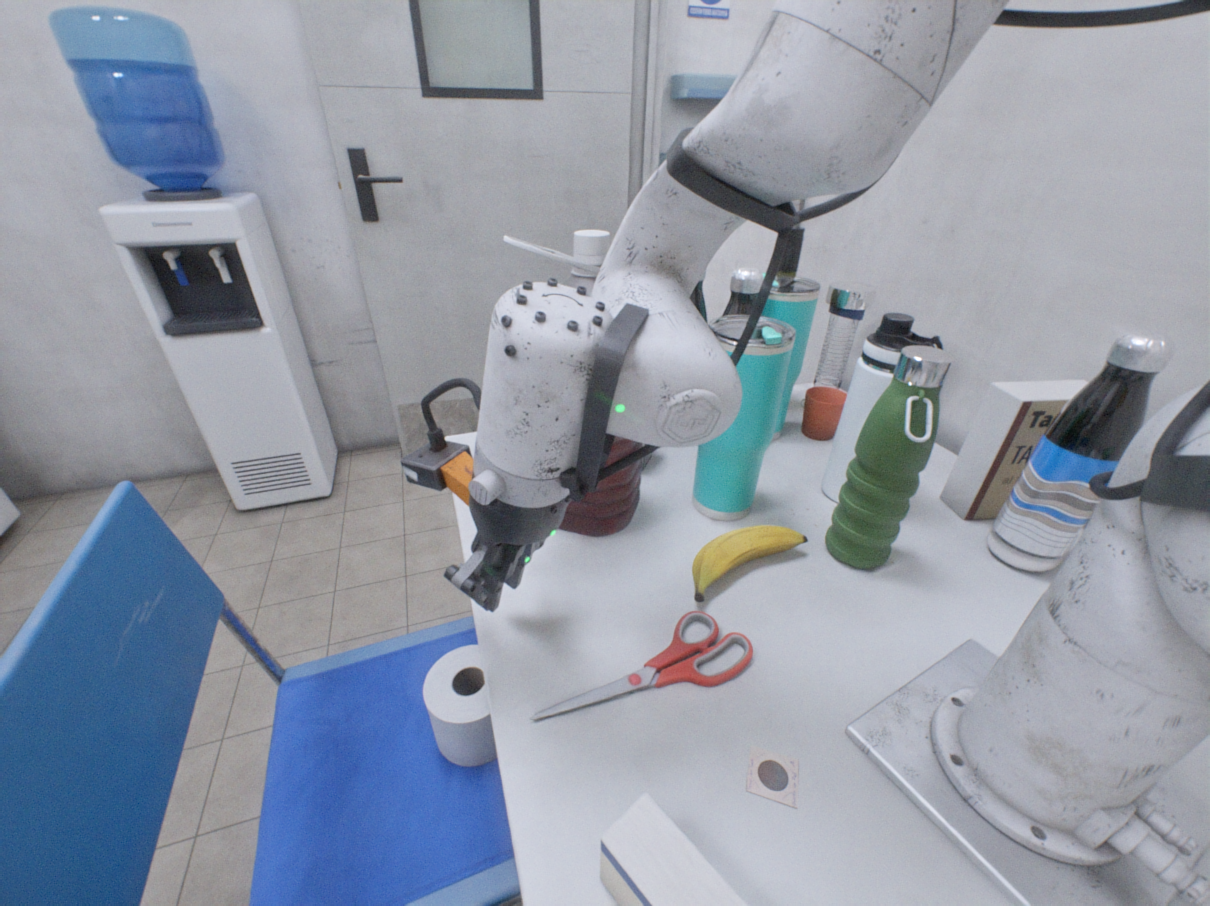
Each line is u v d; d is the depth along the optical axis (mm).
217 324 1490
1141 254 573
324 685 756
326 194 1716
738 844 358
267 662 746
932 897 334
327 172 1687
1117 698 289
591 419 295
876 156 227
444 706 624
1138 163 562
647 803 325
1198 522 194
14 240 1532
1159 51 533
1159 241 557
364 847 585
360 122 1526
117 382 1802
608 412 287
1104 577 289
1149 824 336
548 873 343
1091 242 613
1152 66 540
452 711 619
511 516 359
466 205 1700
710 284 2337
